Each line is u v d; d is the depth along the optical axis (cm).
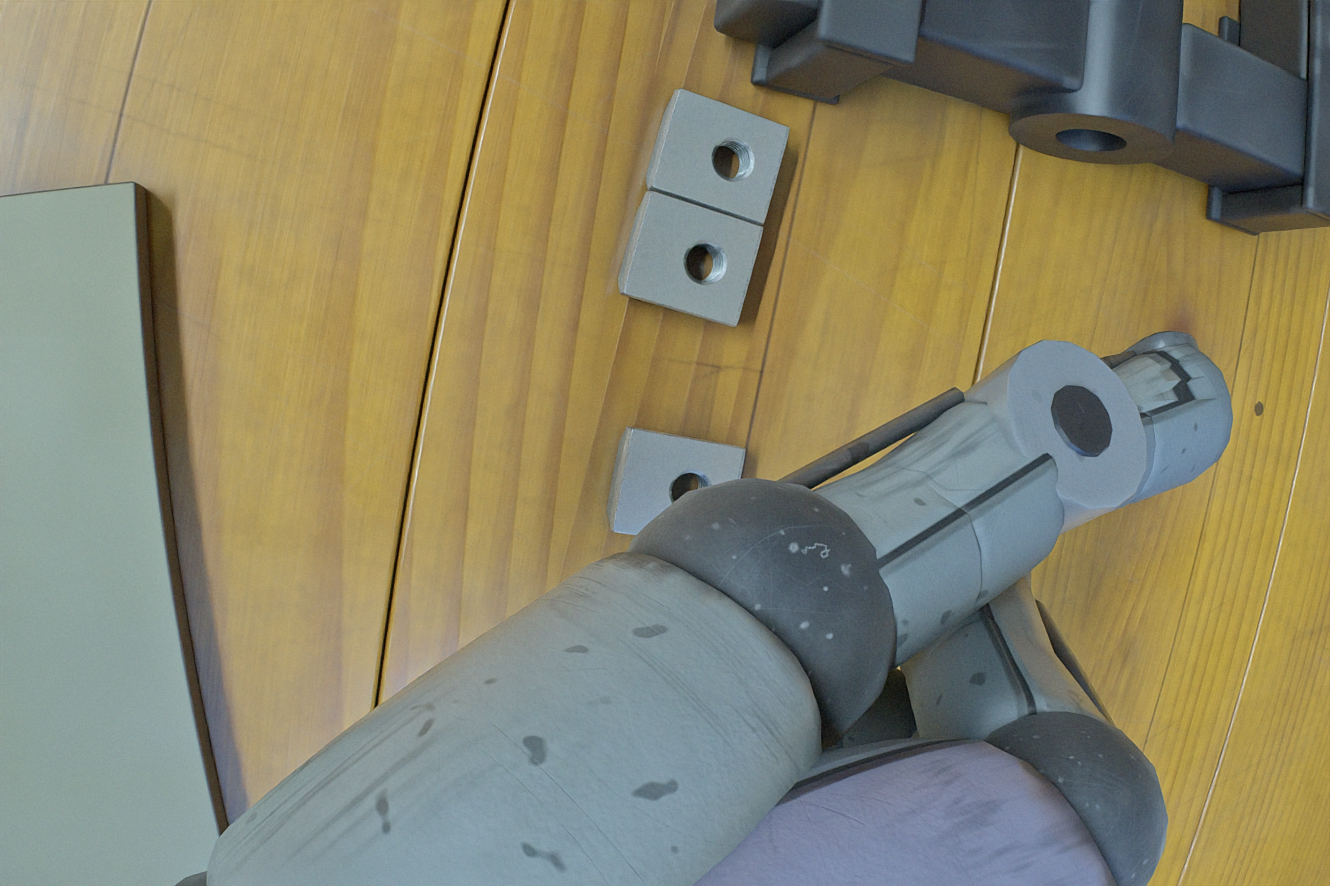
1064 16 16.7
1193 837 25.1
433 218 16.9
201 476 16.3
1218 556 23.6
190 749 16.1
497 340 17.6
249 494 16.6
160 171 15.3
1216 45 17.9
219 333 16.1
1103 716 7.6
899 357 20.0
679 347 18.6
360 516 17.3
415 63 16.4
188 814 16.2
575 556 18.6
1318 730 26.1
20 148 14.5
